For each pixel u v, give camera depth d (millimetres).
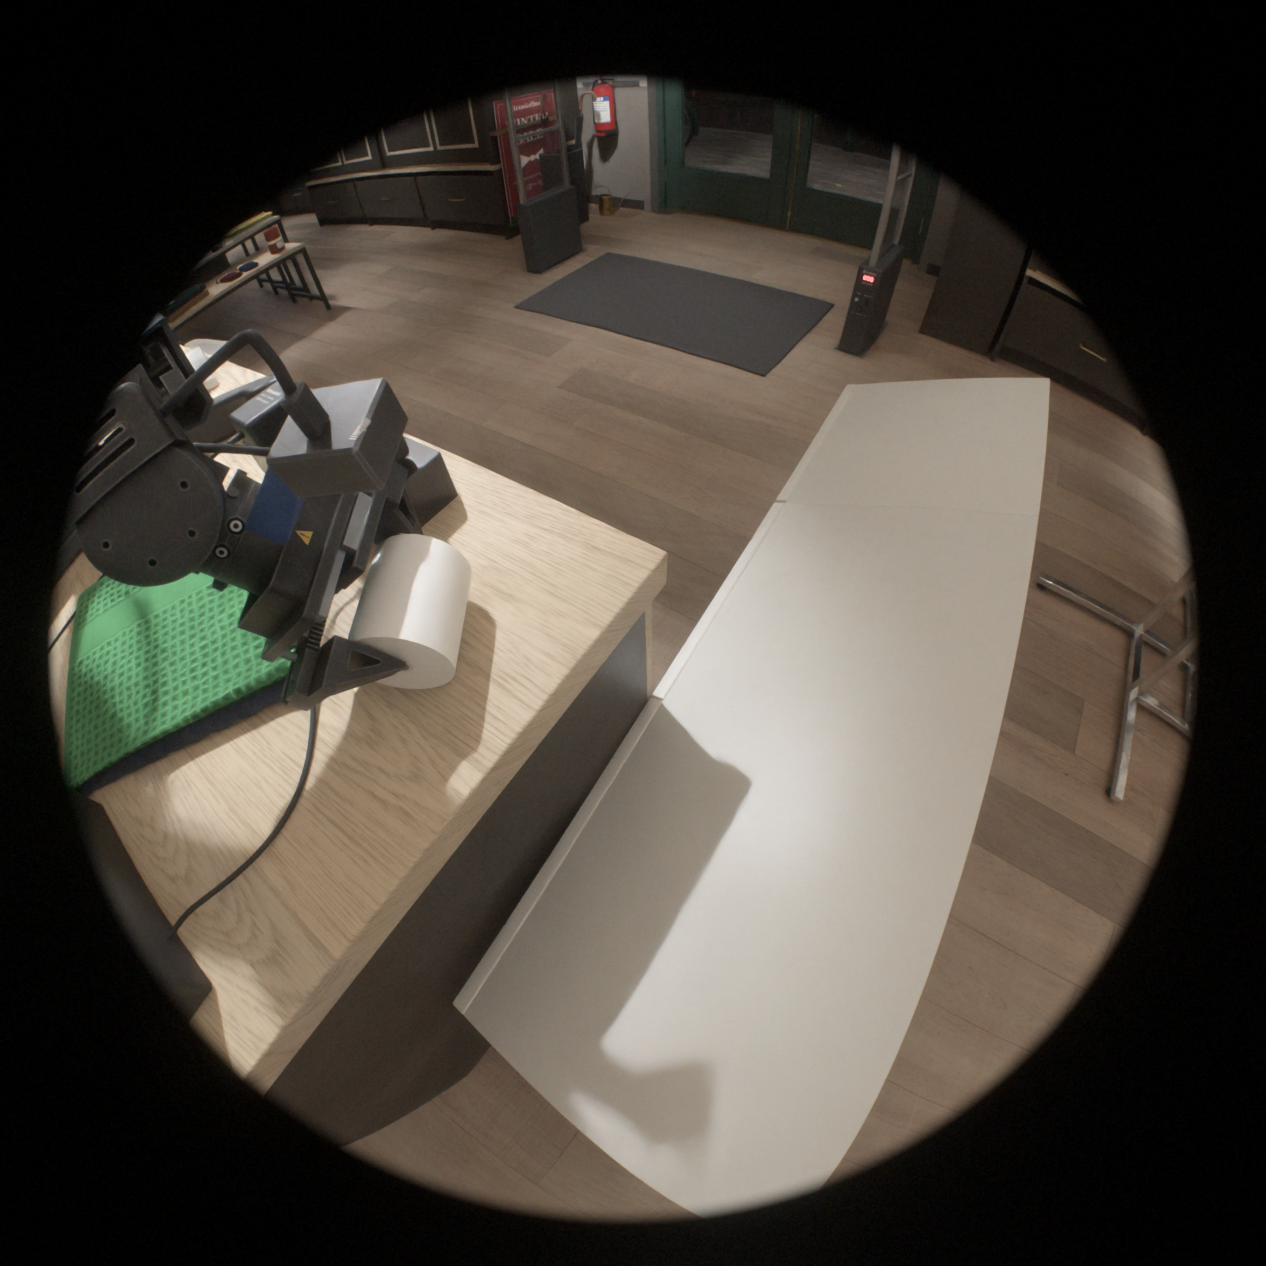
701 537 1657
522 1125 886
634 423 1993
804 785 458
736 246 2956
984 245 1824
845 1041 319
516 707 327
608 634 364
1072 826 1113
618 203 3472
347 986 276
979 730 422
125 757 307
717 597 667
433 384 2247
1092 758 1195
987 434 668
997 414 688
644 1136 323
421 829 289
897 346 2250
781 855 426
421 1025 467
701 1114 321
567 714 400
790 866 417
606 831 508
